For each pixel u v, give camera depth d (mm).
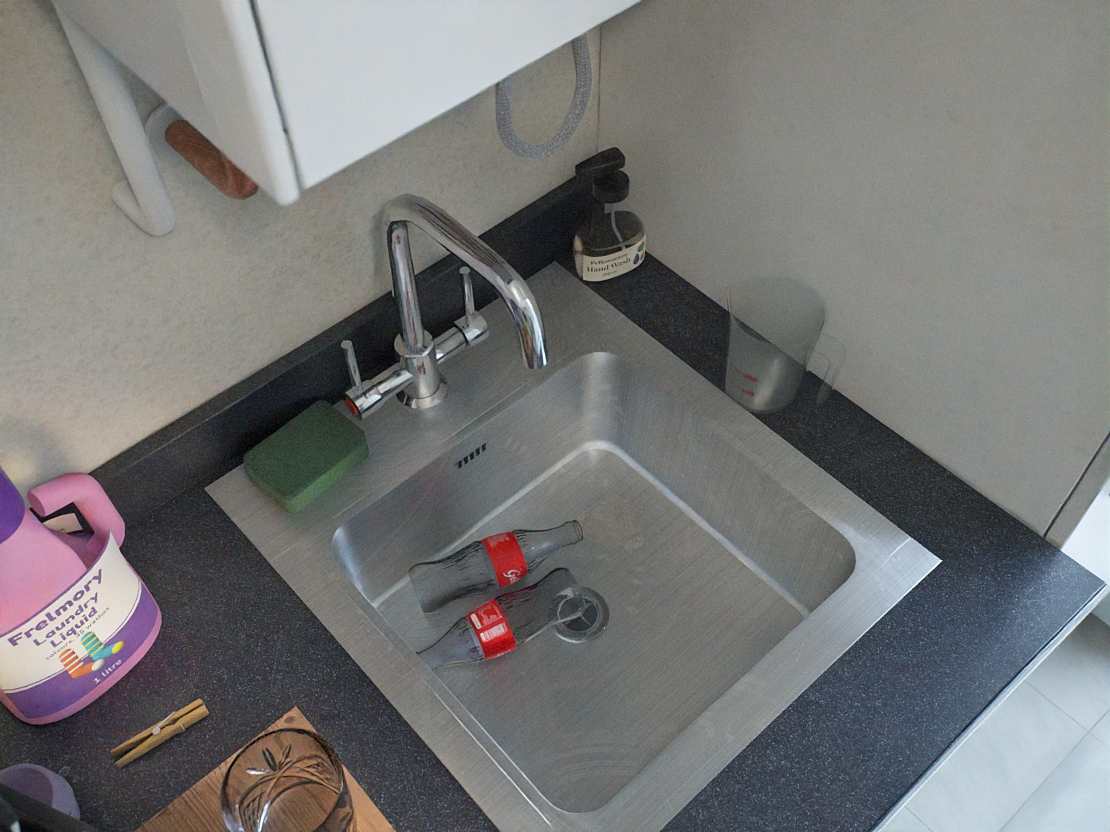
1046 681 1912
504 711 1081
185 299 950
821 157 970
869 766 902
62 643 872
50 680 888
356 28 510
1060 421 935
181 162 867
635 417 1195
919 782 900
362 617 981
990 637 965
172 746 920
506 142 869
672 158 1125
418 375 1077
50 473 968
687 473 1174
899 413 1079
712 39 993
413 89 555
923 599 986
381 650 962
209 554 1023
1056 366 906
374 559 1110
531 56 598
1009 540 1020
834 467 1068
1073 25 744
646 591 1154
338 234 1025
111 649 920
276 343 1056
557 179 1199
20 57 741
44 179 802
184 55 526
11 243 814
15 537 795
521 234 1179
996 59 797
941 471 1064
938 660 953
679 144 1104
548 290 1206
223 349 1015
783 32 927
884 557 1009
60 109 779
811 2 890
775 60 950
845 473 1064
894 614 978
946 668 949
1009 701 1892
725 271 1160
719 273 1170
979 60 807
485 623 1080
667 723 1072
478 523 1203
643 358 1148
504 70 590
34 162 789
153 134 827
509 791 891
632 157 1174
